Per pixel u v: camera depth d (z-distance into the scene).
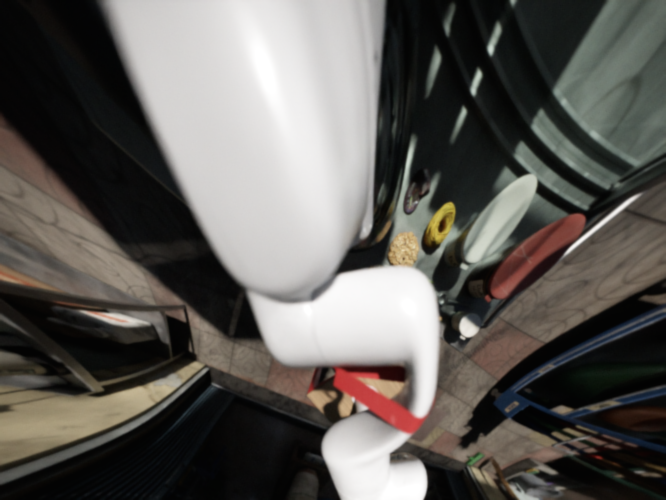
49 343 0.858
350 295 0.104
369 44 0.112
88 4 0.383
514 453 2.202
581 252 1.073
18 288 0.803
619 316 1.262
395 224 0.437
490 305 0.536
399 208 0.422
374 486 0.229
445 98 0.372
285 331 0.125
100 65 0.374
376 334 0.108
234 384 1.799
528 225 0.446
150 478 0.969
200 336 1.494
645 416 1.014
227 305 1.333
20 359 0.855
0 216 1.204
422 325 0.097
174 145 0.062
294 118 0.053
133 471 0.965
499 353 1.410
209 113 0.055
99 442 0.887
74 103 0.955
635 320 1.125
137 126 0.419
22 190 1.127
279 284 0.091
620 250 1.089
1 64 0.962
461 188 0.410
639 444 0.954
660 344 1.194
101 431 0.906
